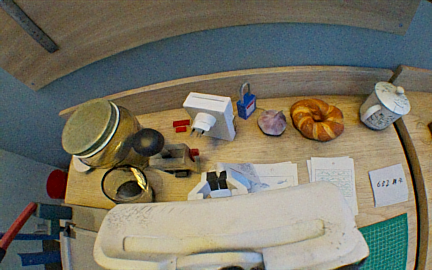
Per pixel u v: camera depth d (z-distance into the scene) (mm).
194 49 263
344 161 280
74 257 258
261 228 106
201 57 282
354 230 83
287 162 308
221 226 115
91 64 269
